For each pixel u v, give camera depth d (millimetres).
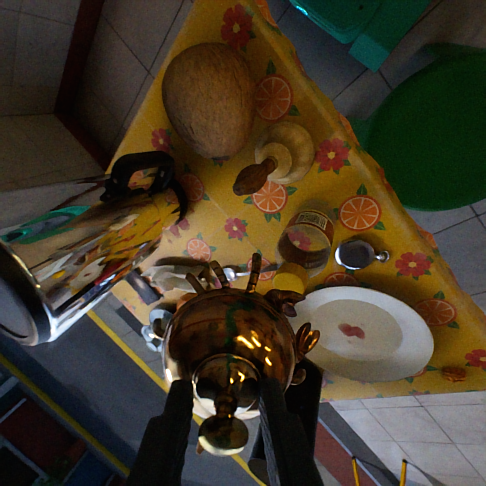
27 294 206
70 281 234
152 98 381
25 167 1121
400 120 508
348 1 600
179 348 144
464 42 714
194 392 141
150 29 1036
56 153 1254
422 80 466
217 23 300
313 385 483
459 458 1507
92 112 1365
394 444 1688
